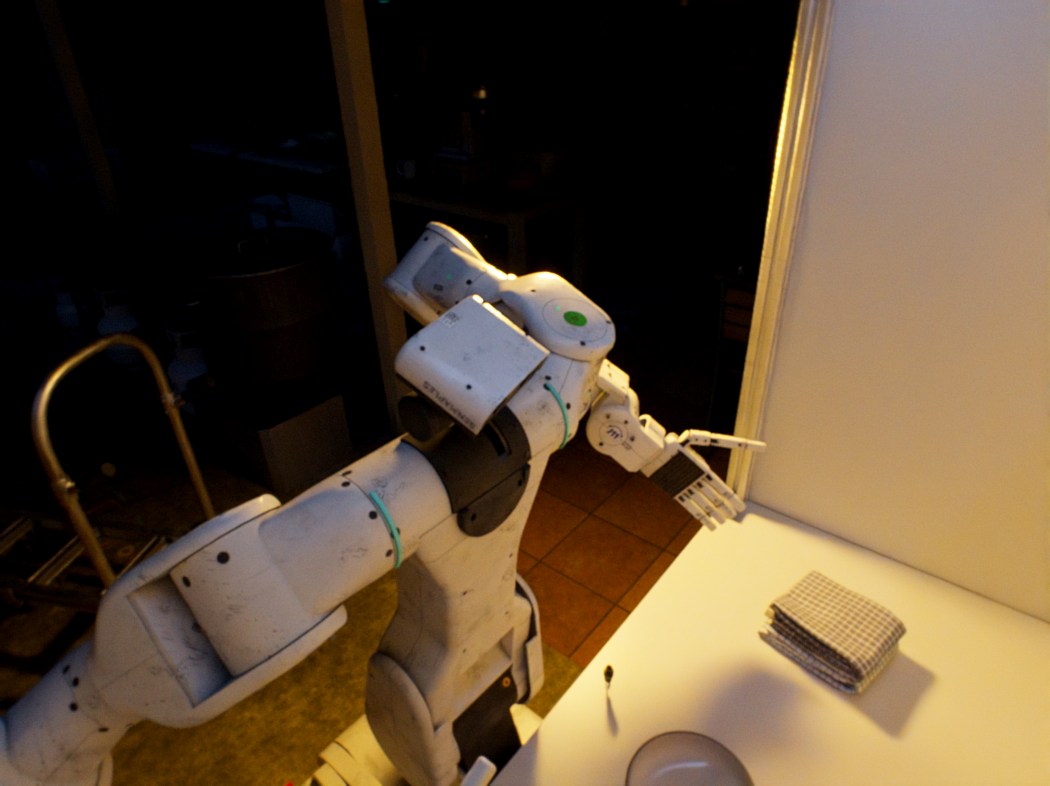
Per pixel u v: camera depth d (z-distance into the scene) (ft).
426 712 2.526
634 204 17.645
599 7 16.317
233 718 5.816
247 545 1.774
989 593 3.751
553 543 7.617
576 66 17.422
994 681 3.306
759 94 14.461
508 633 2.892
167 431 9.864
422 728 2.558
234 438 8.681
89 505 8.413
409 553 1.988
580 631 6.542
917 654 3.463
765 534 4.282
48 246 18.035
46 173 17.503
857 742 3.064
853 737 3.085
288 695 6.005
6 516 6.908
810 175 3.440
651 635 3.630
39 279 15.825
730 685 3.348
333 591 1.821
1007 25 2.692
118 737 1.877
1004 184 2.926
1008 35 2.703
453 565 2.198
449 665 2.518
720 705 3.254
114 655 1.719
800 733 3.113
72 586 7.213
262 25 22.561
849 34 3.065
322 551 1.815
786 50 14.051
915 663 3.417
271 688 6.071
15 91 17.859
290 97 24.139
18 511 6.955
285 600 1.773
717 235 15.569
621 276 14.804
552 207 11.944
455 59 19.884
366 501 1.866
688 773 2.945
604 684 3.377
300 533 1.818
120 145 20.281
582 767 3.009
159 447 9.505
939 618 3.658
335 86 23.660
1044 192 2.846
